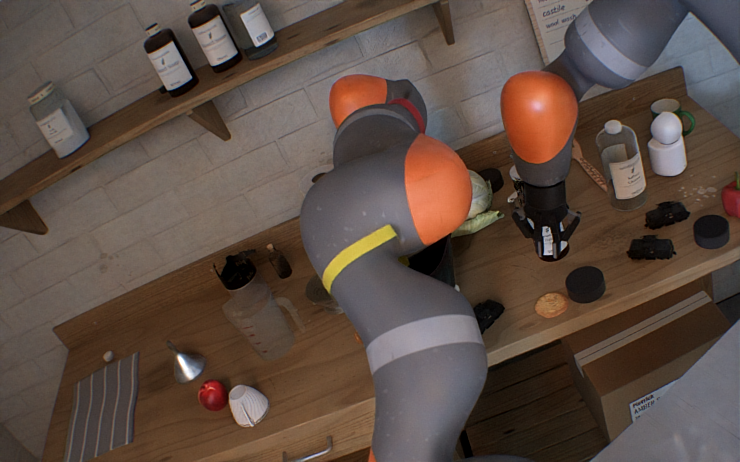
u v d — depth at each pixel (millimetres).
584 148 1792
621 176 1480
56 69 1503
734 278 2299
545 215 1268
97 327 1947
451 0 1592
